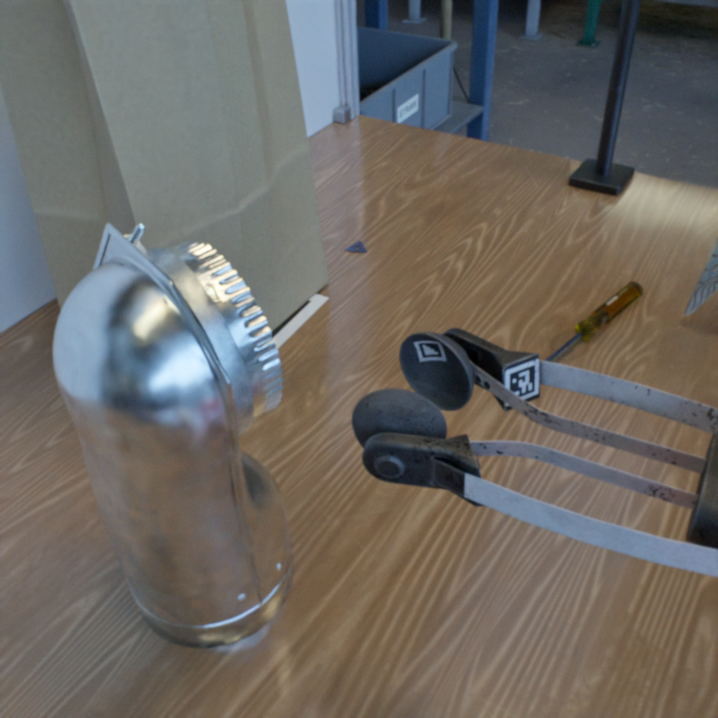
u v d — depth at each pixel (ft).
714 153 8.420
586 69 10.530
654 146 8.611
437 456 0.985
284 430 2.056
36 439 2.066
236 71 1.820
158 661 1.560
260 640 1.587
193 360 1.163
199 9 1.674
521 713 1.451
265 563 1.515
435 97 6.577
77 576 1.725
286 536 1.596
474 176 3.145
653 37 11.436
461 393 1.163
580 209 2.904
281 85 2.088
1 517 1.864
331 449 1.996
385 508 1.840
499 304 2.458
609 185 2.961
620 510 1.809
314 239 2.445
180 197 1.860
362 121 3.620
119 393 1.158
